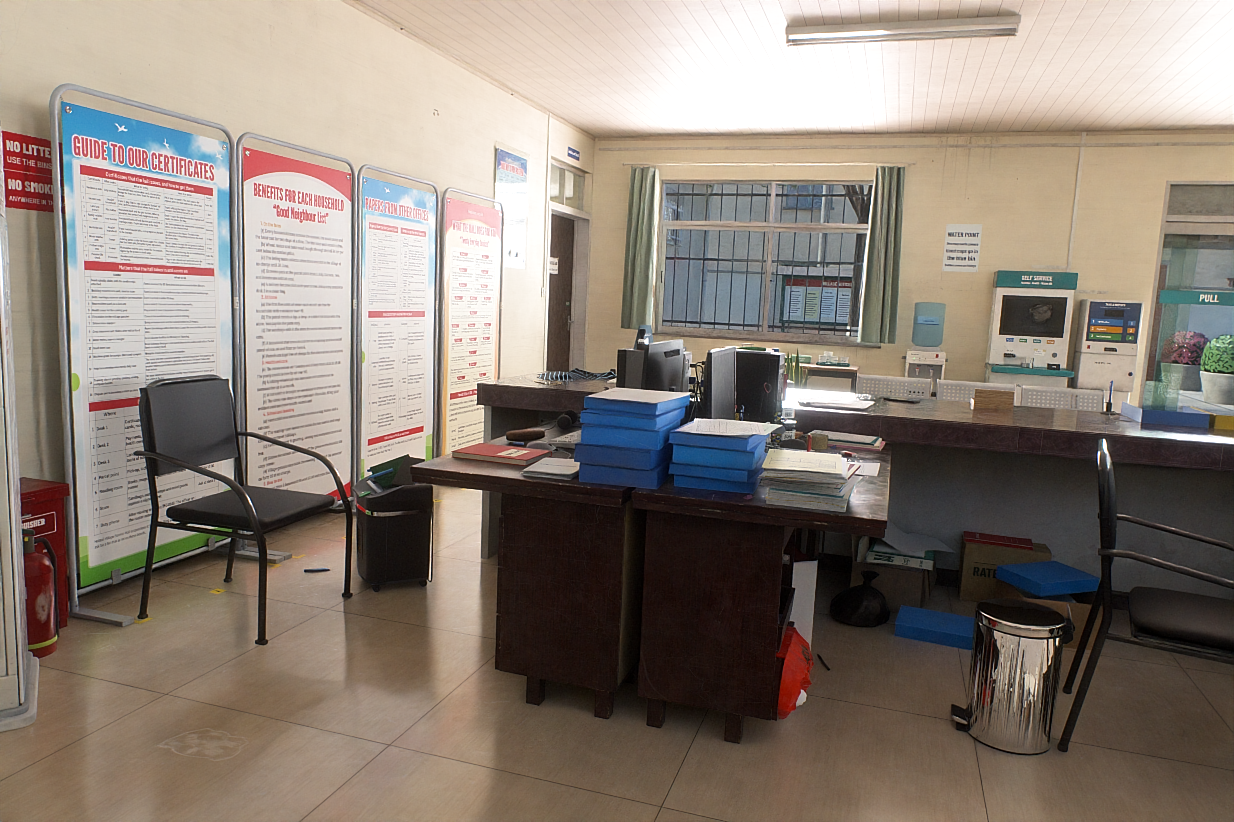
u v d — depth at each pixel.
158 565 3.592
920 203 7.703
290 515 3.202
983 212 7.555
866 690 2.919
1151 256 7.202
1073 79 5.710
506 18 4.974
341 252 4.597
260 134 4.179
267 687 2.745
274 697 2.681
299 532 4.465
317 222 4.389
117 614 3.226
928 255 7.732
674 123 7.721
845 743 2.557
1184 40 4.819
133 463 3.436
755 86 6.273
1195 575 2.326
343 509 3.502
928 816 2.207
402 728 2.528
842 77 5.920
